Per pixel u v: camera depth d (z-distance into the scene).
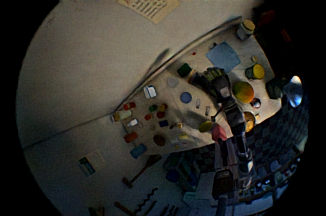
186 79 0.599
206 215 0.701
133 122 0.923
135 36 0.253
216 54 0.443
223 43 0.383
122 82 0.547
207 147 1.484
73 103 0.350
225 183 0.336
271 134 0.710
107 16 0.117
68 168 0.360
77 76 0.236
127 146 1.052
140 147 0.975
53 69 0.113
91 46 0.177
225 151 0.801
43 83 0.099
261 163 0.822
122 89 0.647
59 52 0.095
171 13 0.197
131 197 0.664
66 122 0.432
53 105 0.211
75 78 0.235
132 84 0.670
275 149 0.613
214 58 0.459
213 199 0.348
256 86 0.349
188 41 0.435
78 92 0.318
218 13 0.209
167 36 0.331
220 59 0.440
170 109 0.726
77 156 0.510
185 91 0.627
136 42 0.288
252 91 0.310
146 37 0.285
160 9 0.166
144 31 0.248
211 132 0.596
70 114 0.405
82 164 0.509
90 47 0.177
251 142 0.987
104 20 0.123
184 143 0.737
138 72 0.545
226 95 0.269
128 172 0.861
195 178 1.337
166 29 0.281
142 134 0.989
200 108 0.601
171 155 1.544
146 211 0.596
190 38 0.408
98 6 0.071
